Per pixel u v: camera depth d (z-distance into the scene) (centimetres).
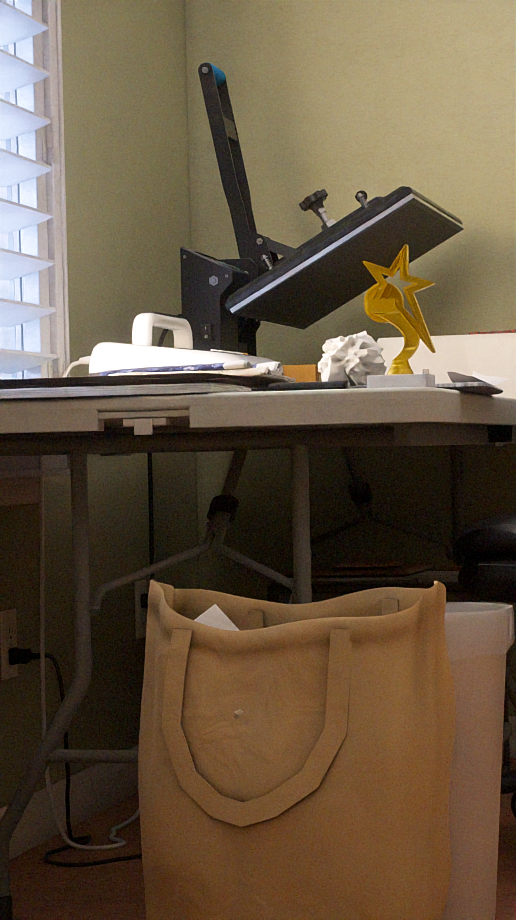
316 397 279.8
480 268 465.4
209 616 274.0
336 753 254.2
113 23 429.6
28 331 369.6
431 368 394.1
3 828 311.5
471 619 274.9
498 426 345.9
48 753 310.0
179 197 472.6
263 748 258.2
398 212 402.3
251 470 477.9
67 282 377.8
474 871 277.5
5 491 360.5
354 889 251.5
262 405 281.5
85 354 407.9
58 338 374.4
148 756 271.4
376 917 250.7
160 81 460.5
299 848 254.9
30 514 376.8
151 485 422.8
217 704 263.5
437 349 395.3
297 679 258.3
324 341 473.7
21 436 332.9
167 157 464.3
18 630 369.8
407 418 277.8
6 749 363.0
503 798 409.7
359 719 253.4
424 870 253.8
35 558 378.8
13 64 354.3
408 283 469.1
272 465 476.7
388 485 470.5
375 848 251.0
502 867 342.9
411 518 469.4
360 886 251.2
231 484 327.1
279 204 475.9
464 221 466.1
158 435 306.0
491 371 391.0
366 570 411.0
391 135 469.8
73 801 391.0
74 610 309.2
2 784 360.8
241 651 263.6
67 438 309.2
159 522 452.1
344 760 253.6
